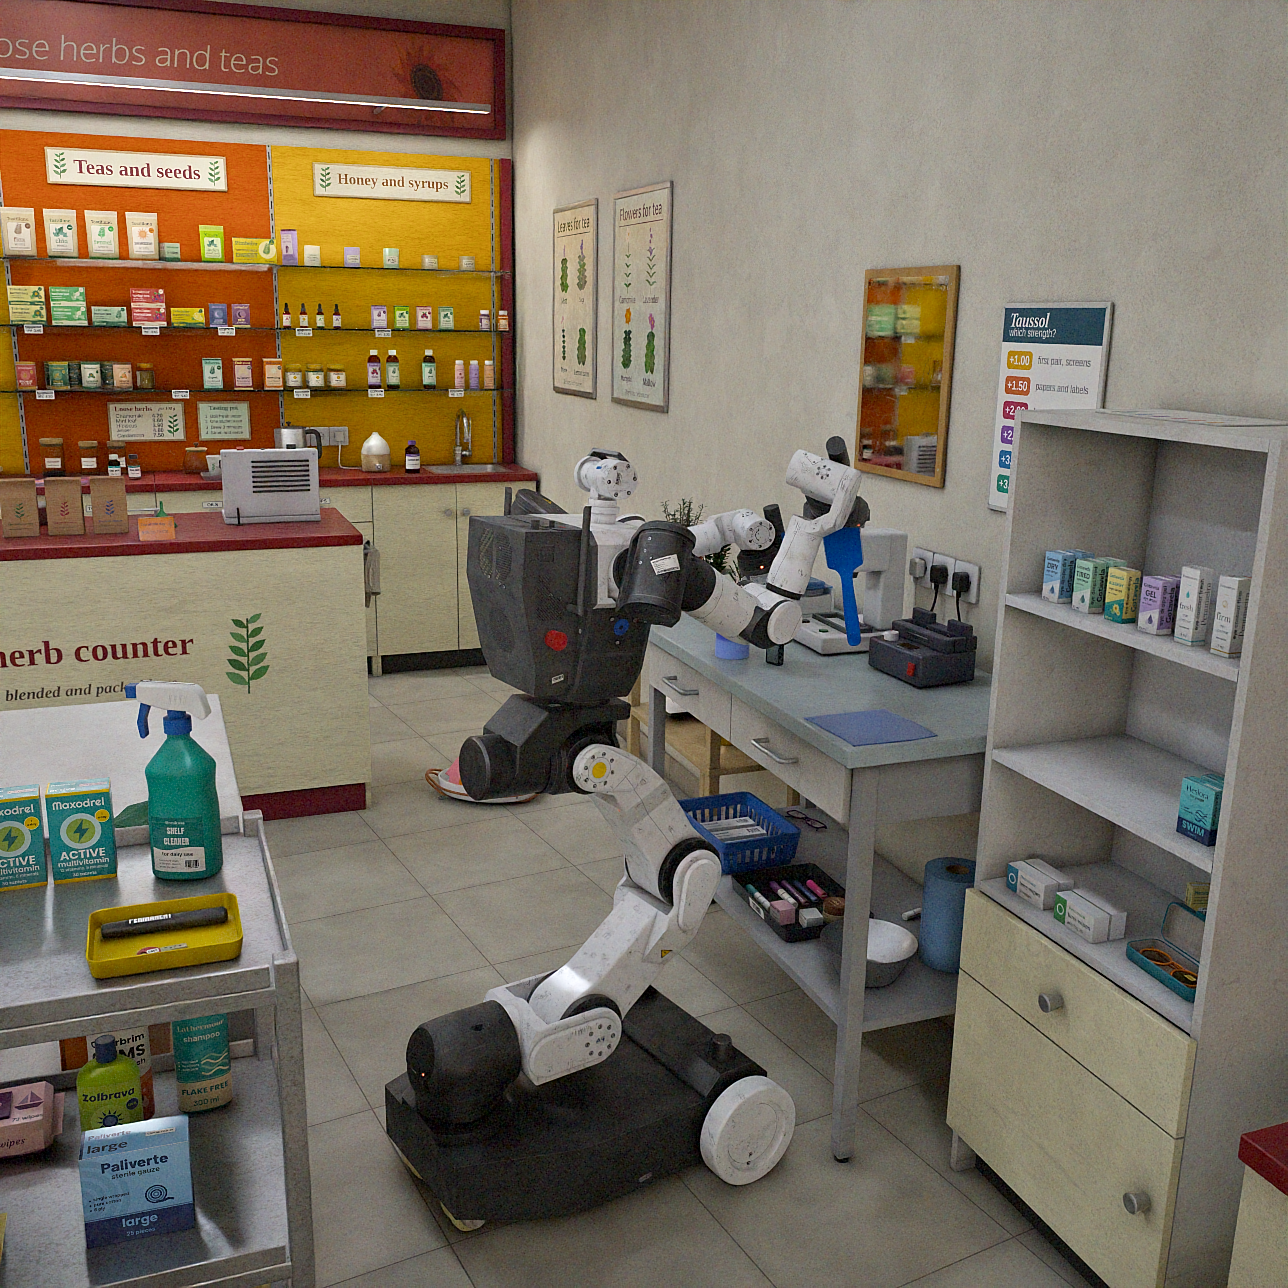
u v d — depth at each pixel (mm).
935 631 2736
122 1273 1413
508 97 5826
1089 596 2055
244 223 5536
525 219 5760
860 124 3093
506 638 2197
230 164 5463
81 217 5312
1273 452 1658
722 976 3202
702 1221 2332
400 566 5695
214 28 5327
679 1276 2197
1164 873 2304
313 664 4049
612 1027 2406
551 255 5441
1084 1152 2083
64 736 2562
